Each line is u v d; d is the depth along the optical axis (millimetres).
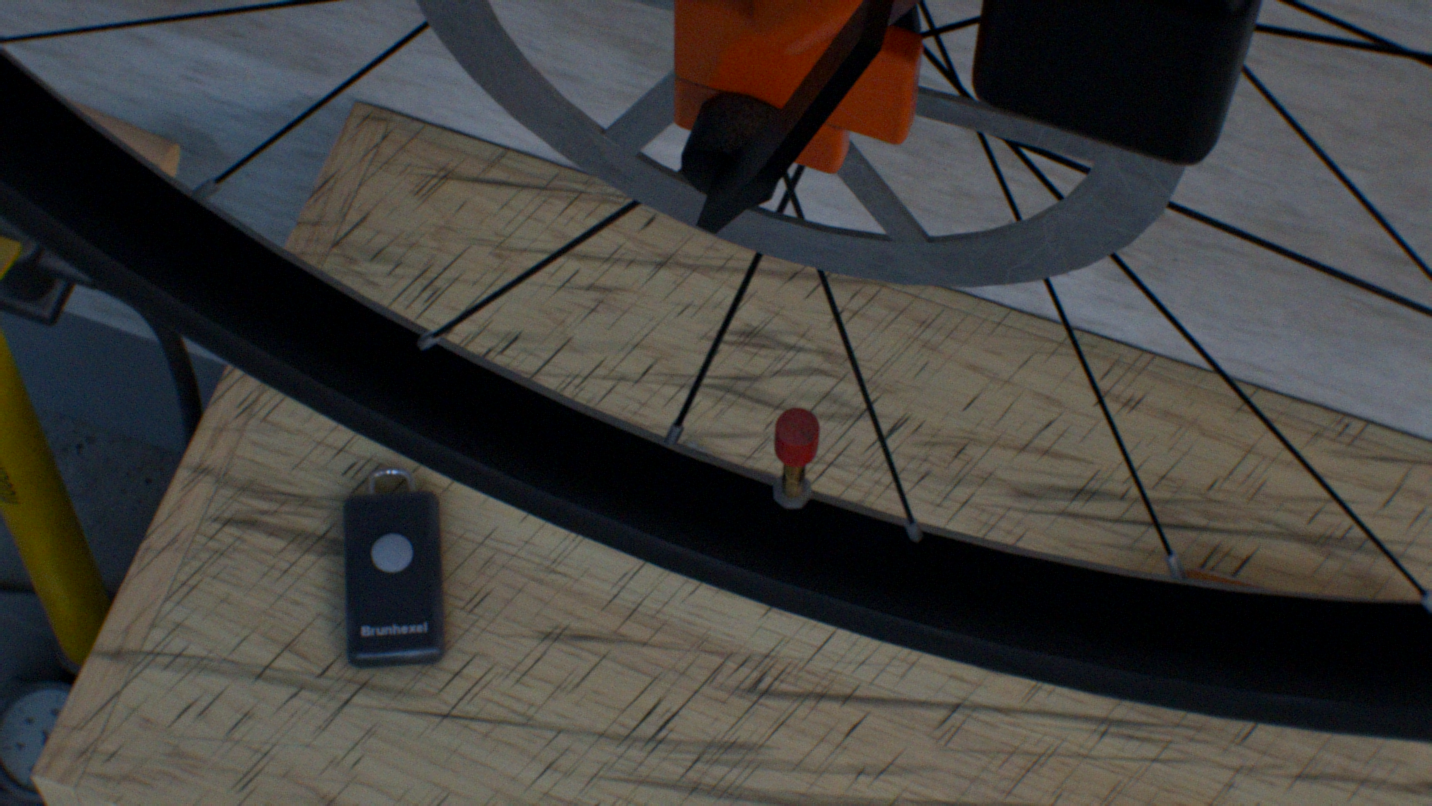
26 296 1266
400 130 1338
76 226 860
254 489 1263
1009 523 1261
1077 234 629
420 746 1216
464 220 1319
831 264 673
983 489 1268
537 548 1254
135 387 1714
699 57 588
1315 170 1145
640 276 1309
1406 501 1268
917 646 899
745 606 1244
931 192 1251
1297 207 1170
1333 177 1145
